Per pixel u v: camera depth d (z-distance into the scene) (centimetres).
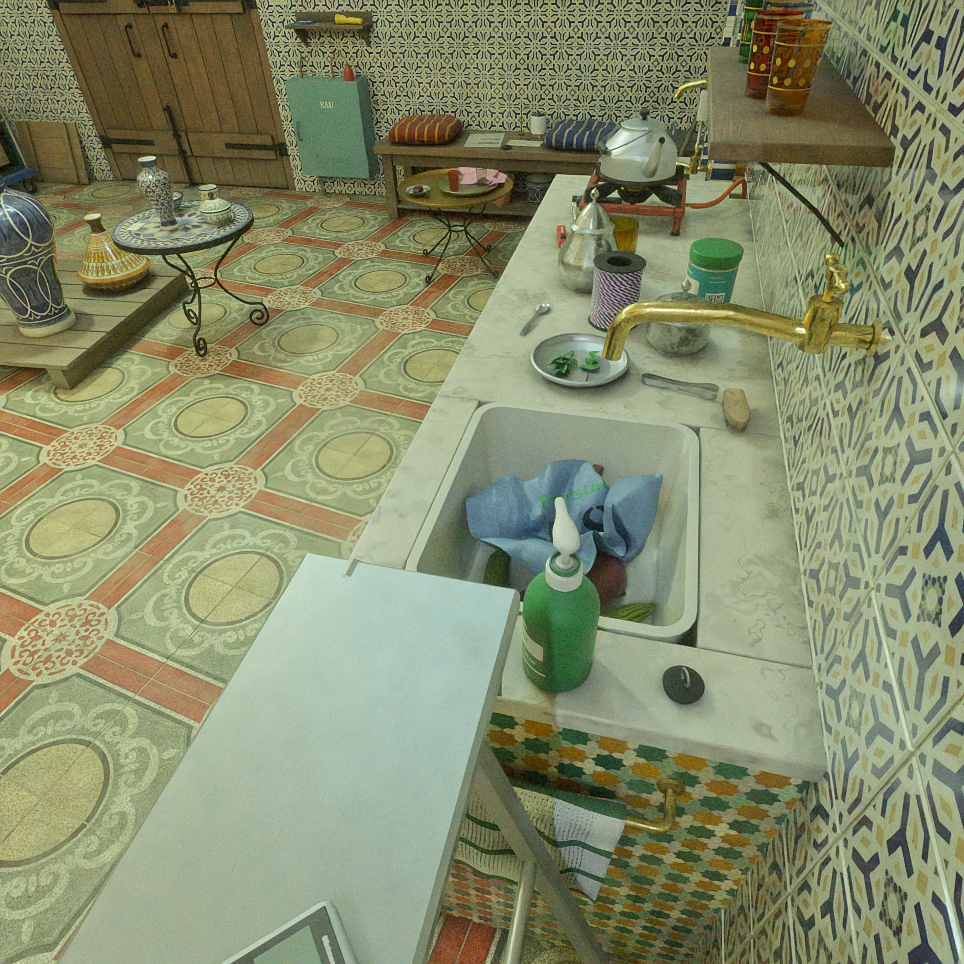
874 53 79.0
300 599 46.3
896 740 47.6
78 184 486.0
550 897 72.2
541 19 359.1
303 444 240.4
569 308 130.1
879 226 67.7
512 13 360.8
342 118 403.7
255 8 390.8
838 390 73.1
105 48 428.6
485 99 392.0
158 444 242.9
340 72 402.1
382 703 40.1
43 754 153.7
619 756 70.0
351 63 397.2
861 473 62.5
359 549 82.6
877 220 68.6
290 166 450.0
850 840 53.1
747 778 66.5
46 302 276.2
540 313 128.1
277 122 432.4
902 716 47.4
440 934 124.5
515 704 66.4
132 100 447.1
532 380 110.8
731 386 107.7
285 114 427.2
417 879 32.8
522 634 65.4
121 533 208.3
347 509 213.7
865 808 51.7
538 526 94.7
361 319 312.7
